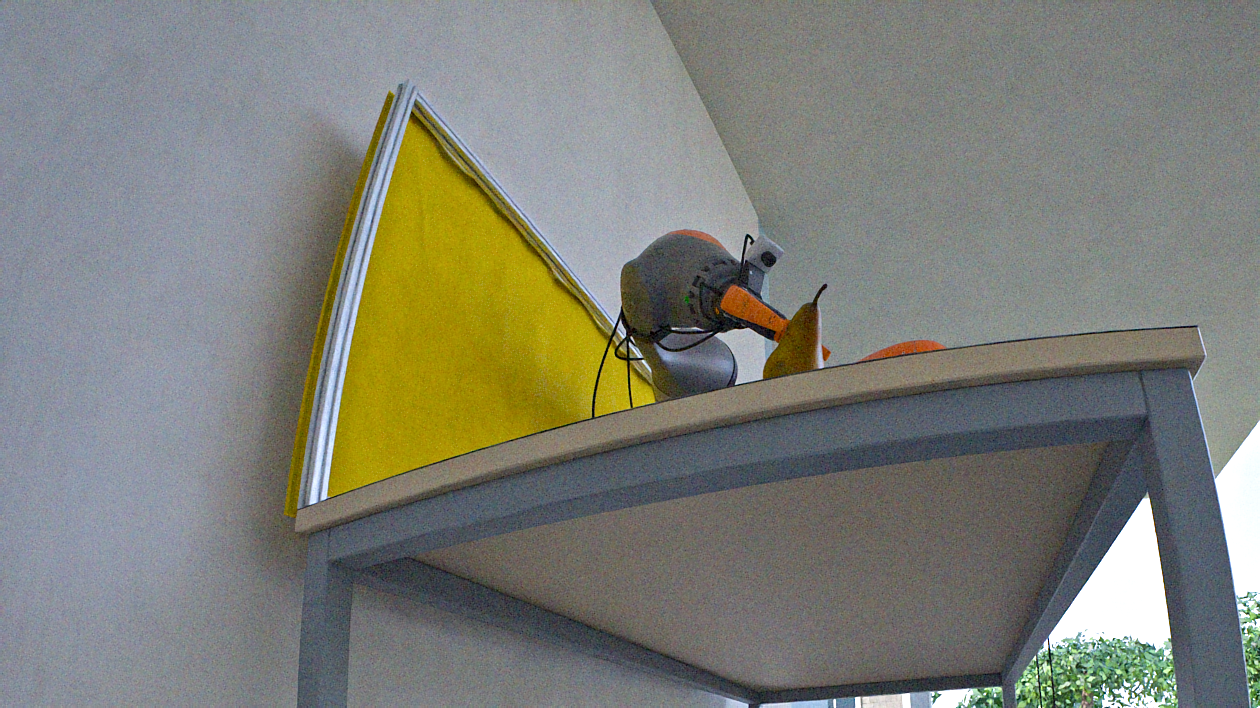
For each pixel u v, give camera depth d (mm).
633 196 1497
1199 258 2800
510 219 873
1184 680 362
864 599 926
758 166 2412
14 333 337
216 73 457
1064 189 2474
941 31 1749
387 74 700
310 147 606
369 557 545
